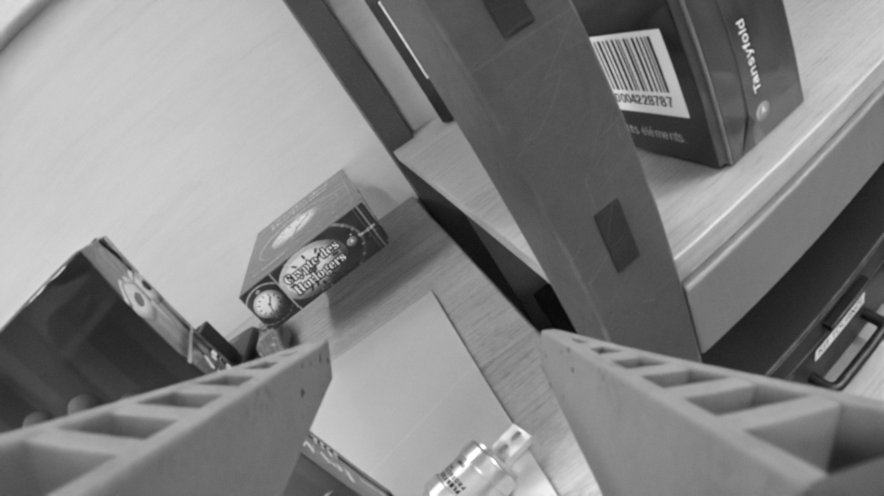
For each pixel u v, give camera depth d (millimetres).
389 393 275
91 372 101
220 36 433
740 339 368
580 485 164
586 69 102
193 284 523
